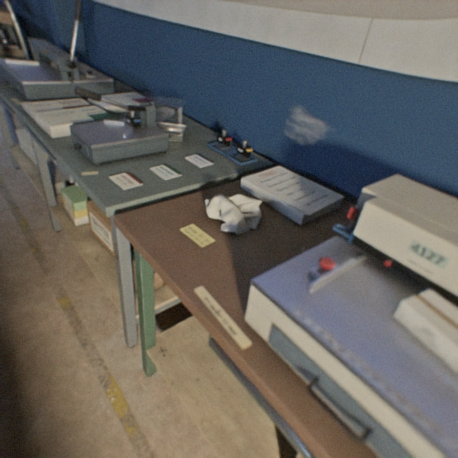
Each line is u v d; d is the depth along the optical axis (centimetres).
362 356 53.0
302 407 58.5
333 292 64.3
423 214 68.5
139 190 115.3
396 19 96.8
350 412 54.1
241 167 139.7
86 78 197.7
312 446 55.2
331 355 54.0
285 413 58.6
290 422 58.2
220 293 78.9
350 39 107.4
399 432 48.1
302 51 122.1
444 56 90.8
